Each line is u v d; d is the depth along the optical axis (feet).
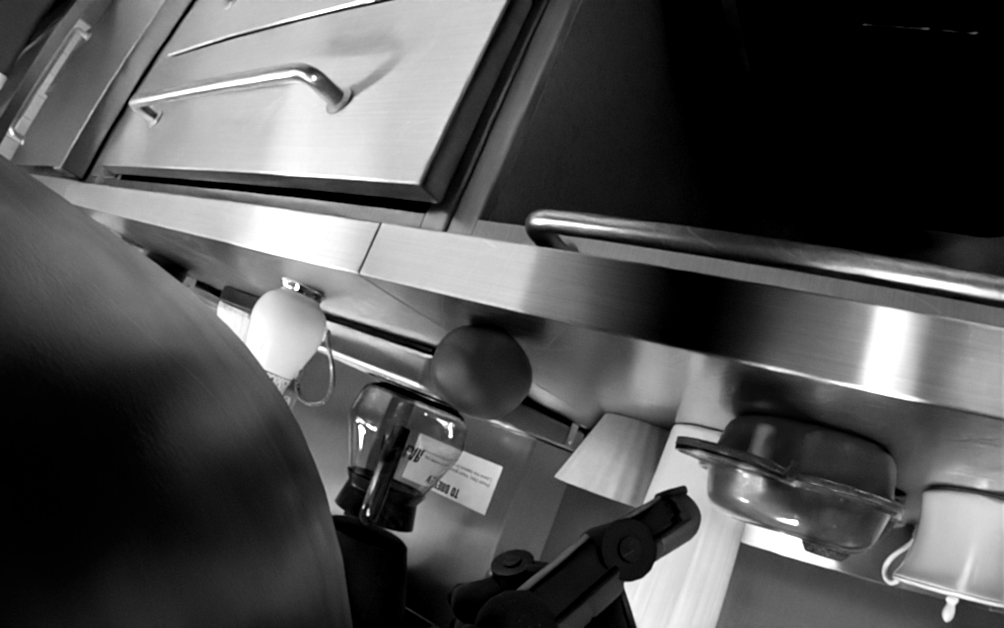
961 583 0.951
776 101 2.301
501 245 1.041
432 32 1.570
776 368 0.739
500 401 1.129
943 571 0.998
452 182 1.449
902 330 0.672
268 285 2.153
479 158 1.440
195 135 2.090
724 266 1.034
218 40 2.457
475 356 1.115
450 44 1.503
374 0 1.842
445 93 1.422
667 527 0.404
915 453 0.903
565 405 2.257
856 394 0.701
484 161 1.426
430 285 1.082
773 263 0.817
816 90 2.651
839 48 2.662
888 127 2.403
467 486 2.734
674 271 0.866
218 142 1.950
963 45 2.315
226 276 2.555
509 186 1.433
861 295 0.892
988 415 0.578
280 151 1.695
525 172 1.482
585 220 0.987
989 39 2.198
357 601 2.059
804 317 0.745
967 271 0.661
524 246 1.017
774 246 0.811
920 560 1.070
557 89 1.542
